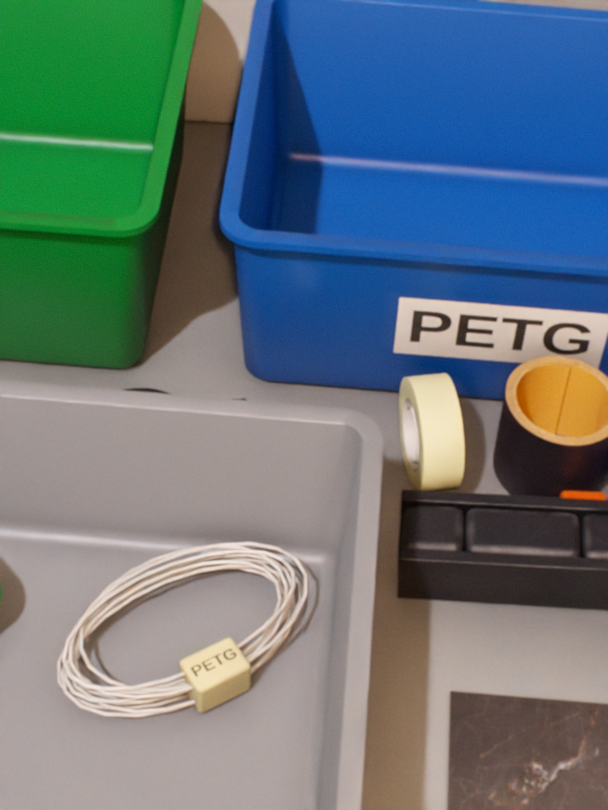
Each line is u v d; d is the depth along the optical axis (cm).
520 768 69.3
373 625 74.0
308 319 79.1
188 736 69.6
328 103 91.9
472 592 74.2
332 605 73.8
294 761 69.0
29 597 74.0
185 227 91.0
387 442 81.2
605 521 74.0
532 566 72.4
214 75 94.3
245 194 77.9
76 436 71.7
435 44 88.6
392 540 77.2
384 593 75.2
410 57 89.3
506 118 91.7
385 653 73.0
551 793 68.5
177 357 84.5
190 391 83.0
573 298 76.4
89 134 94.6
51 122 94.2
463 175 94.2
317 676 71.7
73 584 74.5
